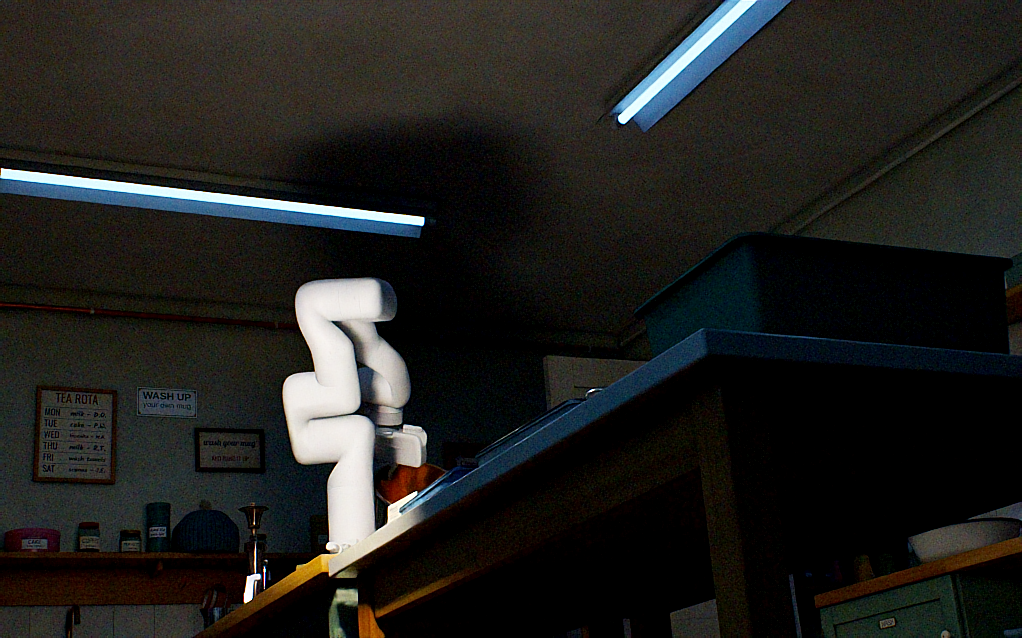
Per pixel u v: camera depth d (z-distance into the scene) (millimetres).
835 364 1587
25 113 4321
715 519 1544
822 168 5188
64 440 5482
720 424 1548
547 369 5427
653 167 5059
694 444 1610
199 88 4267
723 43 4132
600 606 2747
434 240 5519
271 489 5793
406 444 3239
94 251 5344
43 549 5135
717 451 1549
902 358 1633
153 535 5356
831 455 1606
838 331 1706
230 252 5462
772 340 1557
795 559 2375
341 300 2828
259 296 5925
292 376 2891
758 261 1682
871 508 2210
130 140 4540
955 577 3751
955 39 4371
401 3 3922
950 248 4780
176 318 5815
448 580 2224
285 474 5840
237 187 4799
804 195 5408
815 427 1609
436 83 4359
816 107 4725
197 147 4624
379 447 3260
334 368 2838
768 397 1593
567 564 2676
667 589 2732
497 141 4764
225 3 3849
